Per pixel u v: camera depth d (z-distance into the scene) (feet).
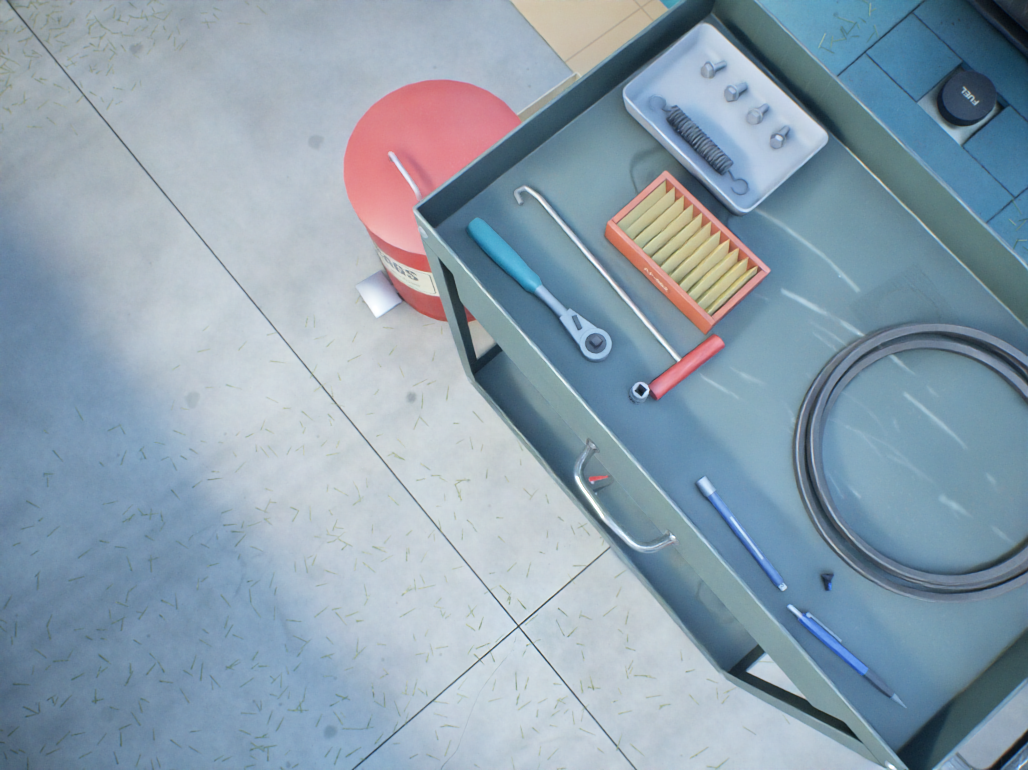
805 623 2.578
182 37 5.930
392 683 5.064
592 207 2.879
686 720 5.017
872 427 2.725
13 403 5.412
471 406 5.400
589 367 2.768
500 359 4.991
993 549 2.647
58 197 5.693
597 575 5.187
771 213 2.873
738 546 2.651
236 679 5.071
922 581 2.581
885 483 2.689
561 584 5.177
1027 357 2.695
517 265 2.769
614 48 5.890
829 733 2.933
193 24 5.950
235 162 5.740
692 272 2.742
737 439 2.719
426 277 4.664
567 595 5.164
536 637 5.115
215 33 5.936
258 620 5.139
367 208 4.293
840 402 2.742
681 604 4.707
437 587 5.175
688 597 4.715
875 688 2.565
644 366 2.768
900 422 2.728
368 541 5.232
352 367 5.453
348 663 5.088
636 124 2.940
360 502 5.280
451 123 4.346
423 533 5.241
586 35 5.910
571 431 4.904
